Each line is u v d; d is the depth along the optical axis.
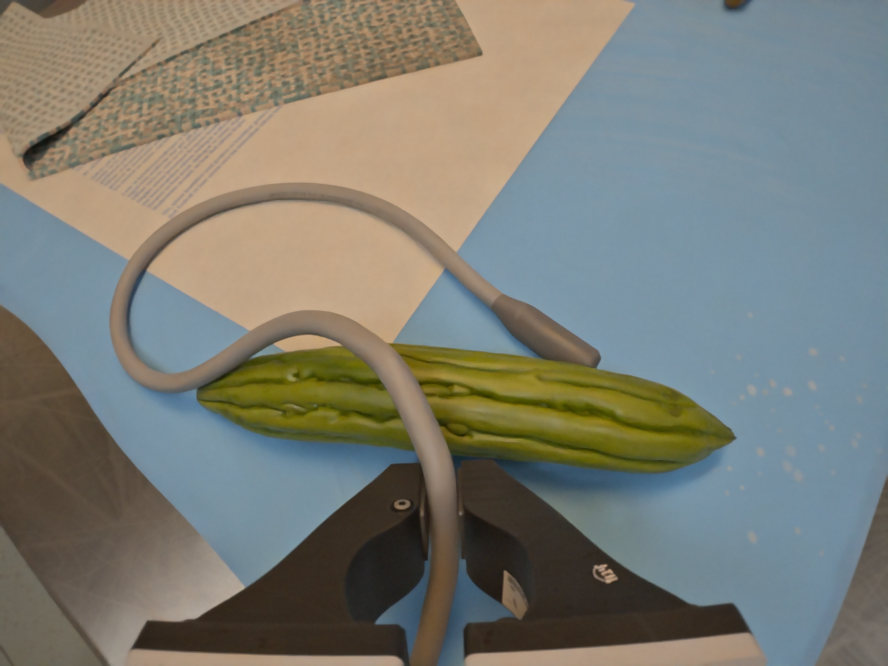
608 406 0.172
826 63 0.290
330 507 0.201
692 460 0.174
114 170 0.309
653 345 0.218
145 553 0.199
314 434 0.195
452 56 0.317
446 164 0.278
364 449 0.210
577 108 0.289
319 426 0.186
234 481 0.210
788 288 0.223
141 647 0.079
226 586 0.191
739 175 0.255
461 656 0.172
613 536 0.185
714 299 0.225
